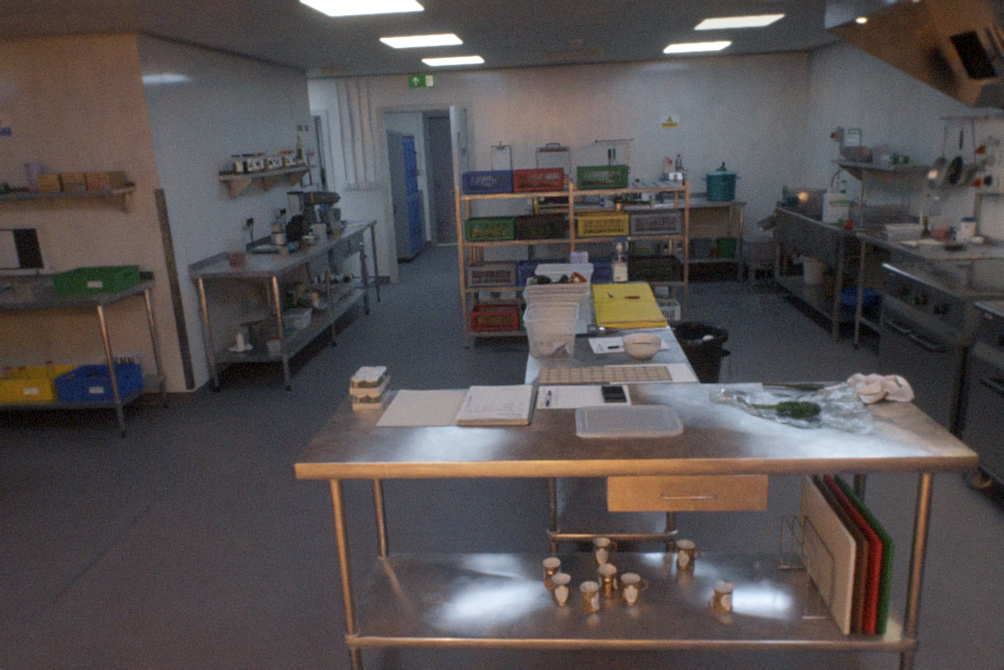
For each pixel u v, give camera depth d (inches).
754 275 335.07
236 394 217.52
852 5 169.38
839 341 240.15
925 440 80.33
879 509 137.08
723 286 328.25
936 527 130.25
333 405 204.61
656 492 80.39
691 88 339.20
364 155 357.75
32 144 195.80
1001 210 189.10
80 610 118.54
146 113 191.53
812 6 201.53
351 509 146.64
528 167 353.53
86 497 157.24
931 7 182.41
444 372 228.34
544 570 98.30
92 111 192.42
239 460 171.95
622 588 94.33
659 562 102.70
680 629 88.90
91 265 203.19
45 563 132.65
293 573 125.85
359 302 331.85
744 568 100.37
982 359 135.74
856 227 236.21
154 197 197.04
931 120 223.62
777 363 221.56
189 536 139.46
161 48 198.68
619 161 349.76
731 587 91.90
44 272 200.52
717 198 330.17
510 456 81.39
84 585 125.33
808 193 299.93
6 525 146.99
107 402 186.51
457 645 89.37
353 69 305.24
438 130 475.48
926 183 227.71
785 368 216.79
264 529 140.66
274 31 199.19
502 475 80.74
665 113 342.79
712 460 78.52
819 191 300.39
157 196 196.84
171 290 203.27
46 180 188.27
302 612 115.31
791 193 303.09
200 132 218.95
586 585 93.94
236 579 124.92
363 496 151.73
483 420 90.22
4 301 182.12
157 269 202.10
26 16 160.22
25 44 189.32
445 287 355.30
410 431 89.63
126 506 152.41
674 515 109.21
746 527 133.22
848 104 287.73
